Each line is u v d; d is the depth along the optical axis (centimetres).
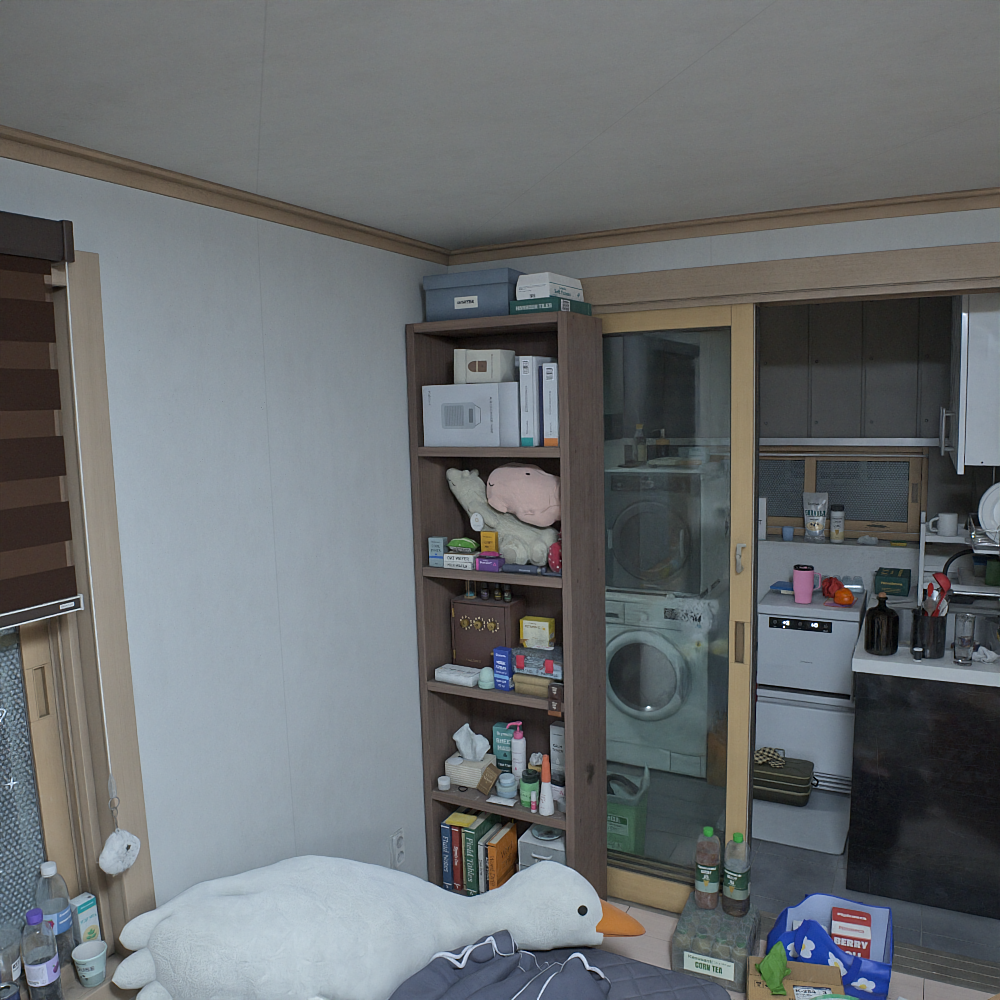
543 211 227.2
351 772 247.4
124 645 173.2
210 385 194.1
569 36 116.8
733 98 142.6
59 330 162.4
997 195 206.6
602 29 114.7
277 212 209.8
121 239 170.5
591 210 227.2
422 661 275.2
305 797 228.9
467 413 257.9
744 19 111.8
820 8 108.3
